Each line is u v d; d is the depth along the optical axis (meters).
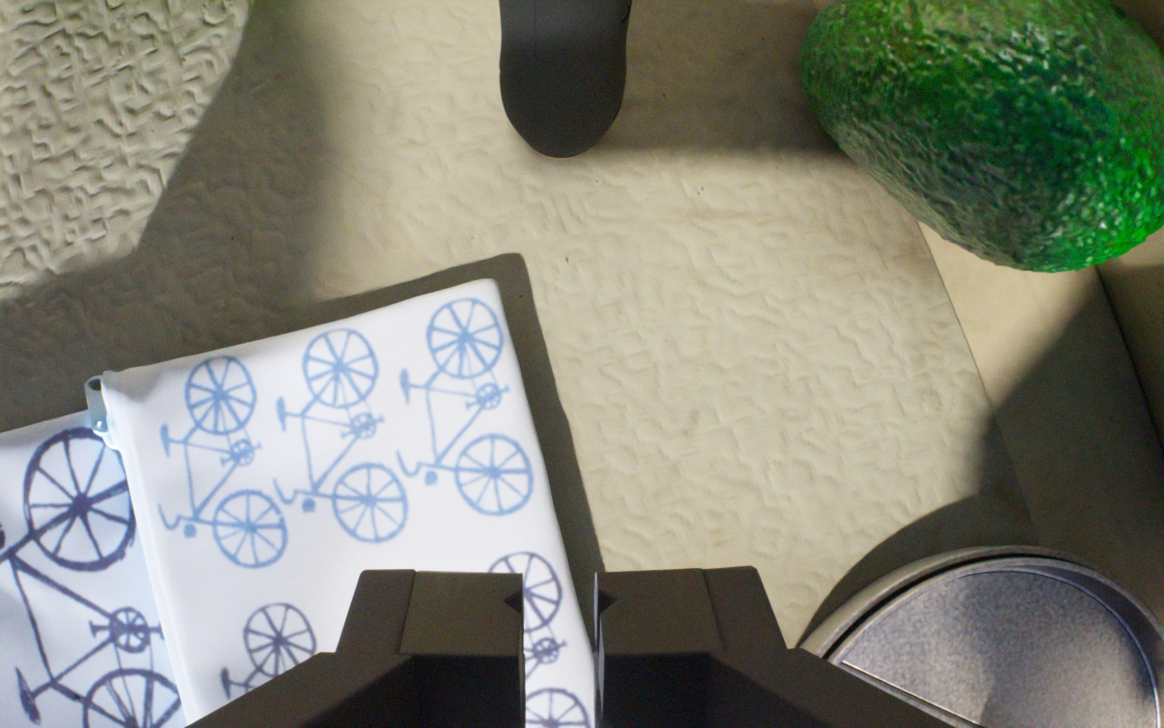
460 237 0.276
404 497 0.252
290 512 0.250
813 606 0.264
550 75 0.214
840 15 0.242
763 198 0.279
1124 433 0.274
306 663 0.079
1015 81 0.196
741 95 0.283
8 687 0.245
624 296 0.275
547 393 0.270
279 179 0.277
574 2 0.181
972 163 0.207
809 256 0.277
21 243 0.273
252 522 0.248
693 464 0.269
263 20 0.284
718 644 0.083
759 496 0.268
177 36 0.283
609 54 0.211
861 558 0.266
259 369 0.250
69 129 0.278
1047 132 0.194
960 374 0.274
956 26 0.206
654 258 0.276
